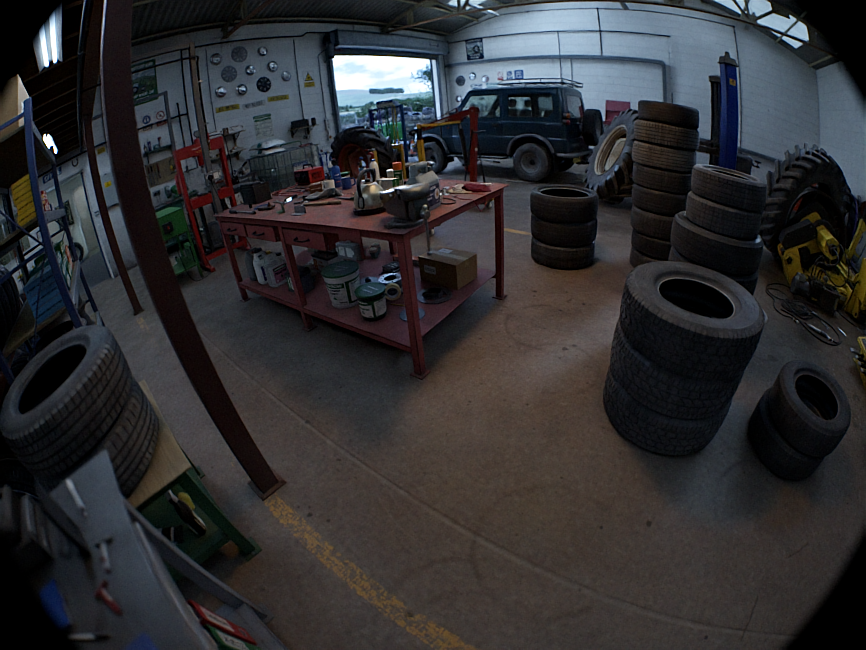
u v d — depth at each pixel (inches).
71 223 249.14
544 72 326.95
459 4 239.93
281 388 84.09
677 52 228.64
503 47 336.19
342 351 95.49
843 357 62.20
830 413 42.18
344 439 69.53
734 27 167.92
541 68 326.25
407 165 252.29
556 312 102.70
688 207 70.99
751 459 49.70
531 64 330.00
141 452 33.83
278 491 58.89
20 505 11.30
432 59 362.05
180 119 189.65
